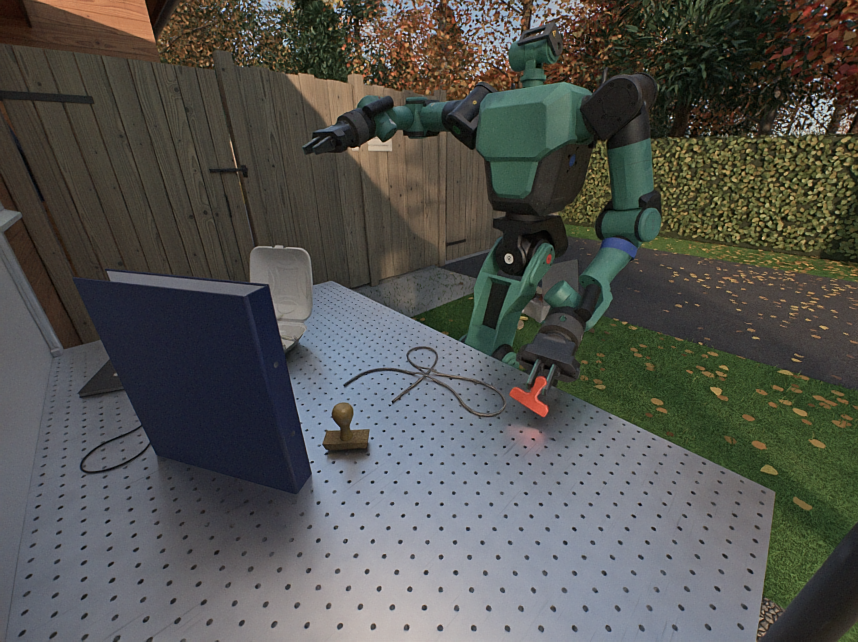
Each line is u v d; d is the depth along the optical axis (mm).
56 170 1715
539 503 484
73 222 1814
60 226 1783
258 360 400
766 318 2674
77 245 1851
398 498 491
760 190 4522
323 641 341
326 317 1062
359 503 484
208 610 365
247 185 2360
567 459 553
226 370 423
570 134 769
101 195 1861
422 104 1156
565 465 542
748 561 406
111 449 573
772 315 2725
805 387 1855
